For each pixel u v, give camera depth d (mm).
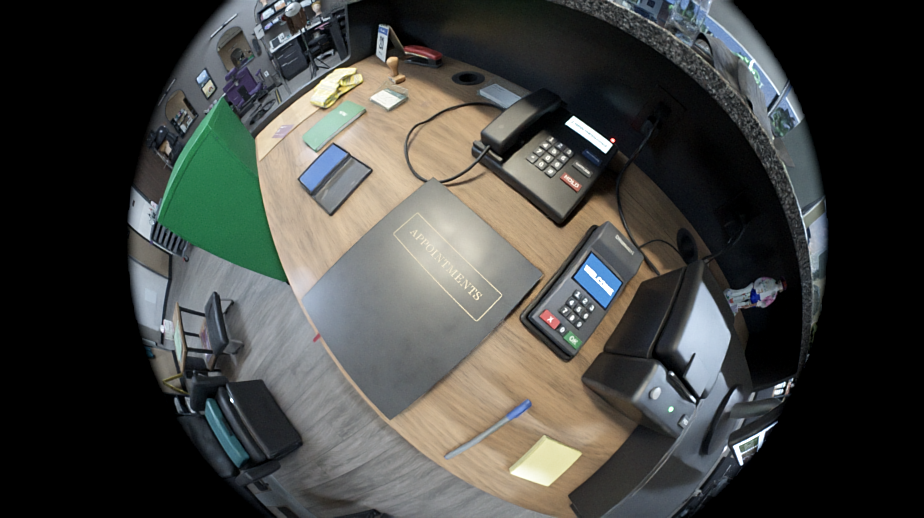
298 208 315
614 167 366
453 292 257
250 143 536
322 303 242
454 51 480
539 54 342
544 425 212
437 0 331
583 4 111
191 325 647
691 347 125
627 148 366
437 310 249
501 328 262
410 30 487
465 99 419
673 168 301
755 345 170
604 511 73
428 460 688
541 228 312
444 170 344
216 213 374
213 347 516
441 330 241
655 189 356
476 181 337
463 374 240
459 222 290
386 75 474
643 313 216
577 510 108
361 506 440
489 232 286
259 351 791
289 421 647
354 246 273
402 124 386
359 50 501
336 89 419
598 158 304
